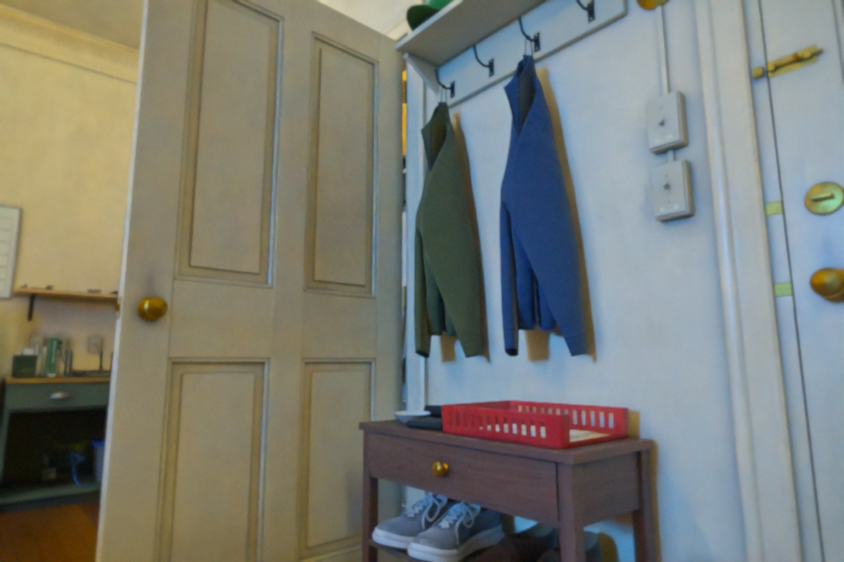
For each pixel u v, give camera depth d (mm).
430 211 1628
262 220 1600
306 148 1718
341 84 1852
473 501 1166
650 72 1278
